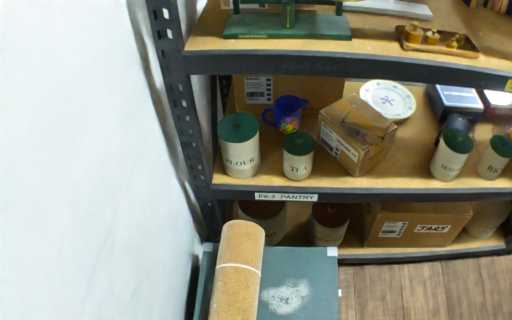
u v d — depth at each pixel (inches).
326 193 44.14
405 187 44.32
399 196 44.23
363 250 59.59
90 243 22.07
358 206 65.63
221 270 39.52
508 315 51.84
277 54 29.36
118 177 27.08
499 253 59.86
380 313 55.42
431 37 30.30
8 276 12.90
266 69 30.56
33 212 15.70
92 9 20.65
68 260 18.97
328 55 29.27
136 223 30.75
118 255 26.57
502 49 32.03
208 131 61.88
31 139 15.59
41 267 15.95
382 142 43.54
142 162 32.32
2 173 13.16
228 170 45.05
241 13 33.18
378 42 31.03
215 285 38.78
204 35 31.80
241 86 49.90
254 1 30.01
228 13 34.73
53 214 17.70
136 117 30.48
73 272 19.41
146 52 31.65
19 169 14.57
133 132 29.96
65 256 18.67
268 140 49.84
